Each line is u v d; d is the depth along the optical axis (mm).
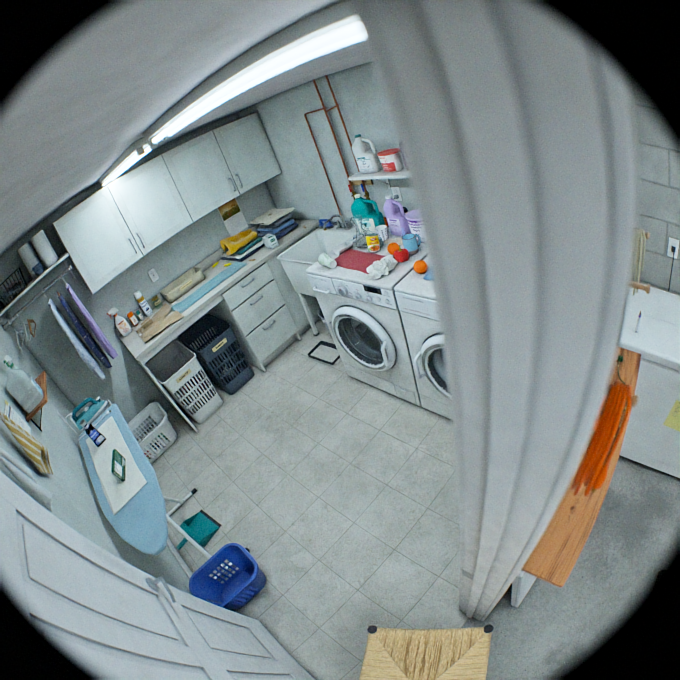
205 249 3191
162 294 2931
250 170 2910
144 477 1477
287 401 2923
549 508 353
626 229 140
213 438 2851
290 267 2927
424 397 2323
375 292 1973
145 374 3084
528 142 150
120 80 389
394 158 2018
